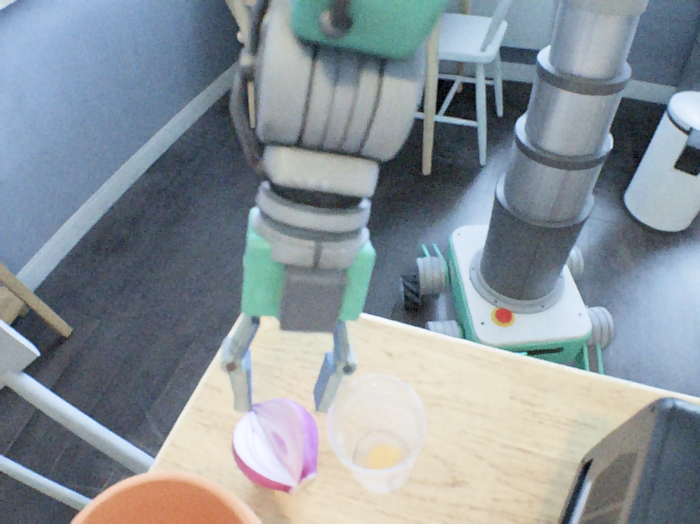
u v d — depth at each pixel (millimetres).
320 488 342
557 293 829
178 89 2009
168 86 1942
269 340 437
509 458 344
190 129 2117
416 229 1531
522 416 365
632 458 222
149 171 1915
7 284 1108
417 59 184
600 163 572
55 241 1555
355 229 231
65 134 1502
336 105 183
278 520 328
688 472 190
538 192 621
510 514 316
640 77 1906
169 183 1840
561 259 722
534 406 370
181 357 1273
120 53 1639
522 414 366
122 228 1678
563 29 471
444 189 1656
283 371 413
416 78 185
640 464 205
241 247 1548
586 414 360
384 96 184
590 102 500
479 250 917
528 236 679
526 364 396
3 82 1224
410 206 1611
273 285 231
